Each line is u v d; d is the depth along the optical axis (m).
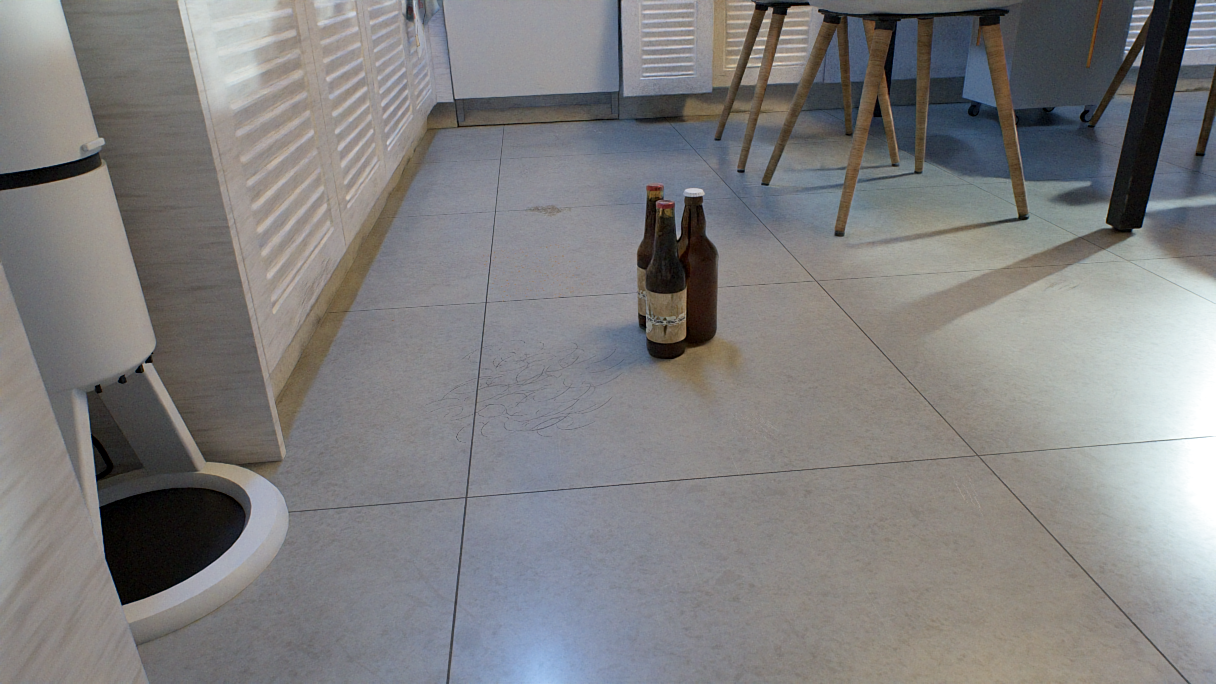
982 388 1.142
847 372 1.198
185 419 0.996
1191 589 0.776
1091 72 2.705
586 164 2.471
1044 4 2.599
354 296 1.540
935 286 1.491
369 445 1.058
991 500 0.911
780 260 1.644
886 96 2.281
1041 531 0.860
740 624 0.754
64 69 0.676
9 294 0.358
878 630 0.742
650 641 0.739
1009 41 2.672
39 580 0.365
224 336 0.958
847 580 0.802
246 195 0.967
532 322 1.402
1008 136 1.795
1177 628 0.733
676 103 3.140
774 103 3.175
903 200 2.007
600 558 0.844
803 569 0.819
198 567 0.840
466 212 2.036
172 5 0.814
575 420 1.098
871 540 0.856
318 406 1.157
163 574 0.832
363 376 1.237
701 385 1.176
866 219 1.875
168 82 0.842
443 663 0.724
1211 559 0.813
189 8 0.840
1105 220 1.811
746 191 2.131
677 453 1.017
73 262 0.701
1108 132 2.644
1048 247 1.663
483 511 0.923
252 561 0.833
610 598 0.790
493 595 0.799
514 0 2.852
